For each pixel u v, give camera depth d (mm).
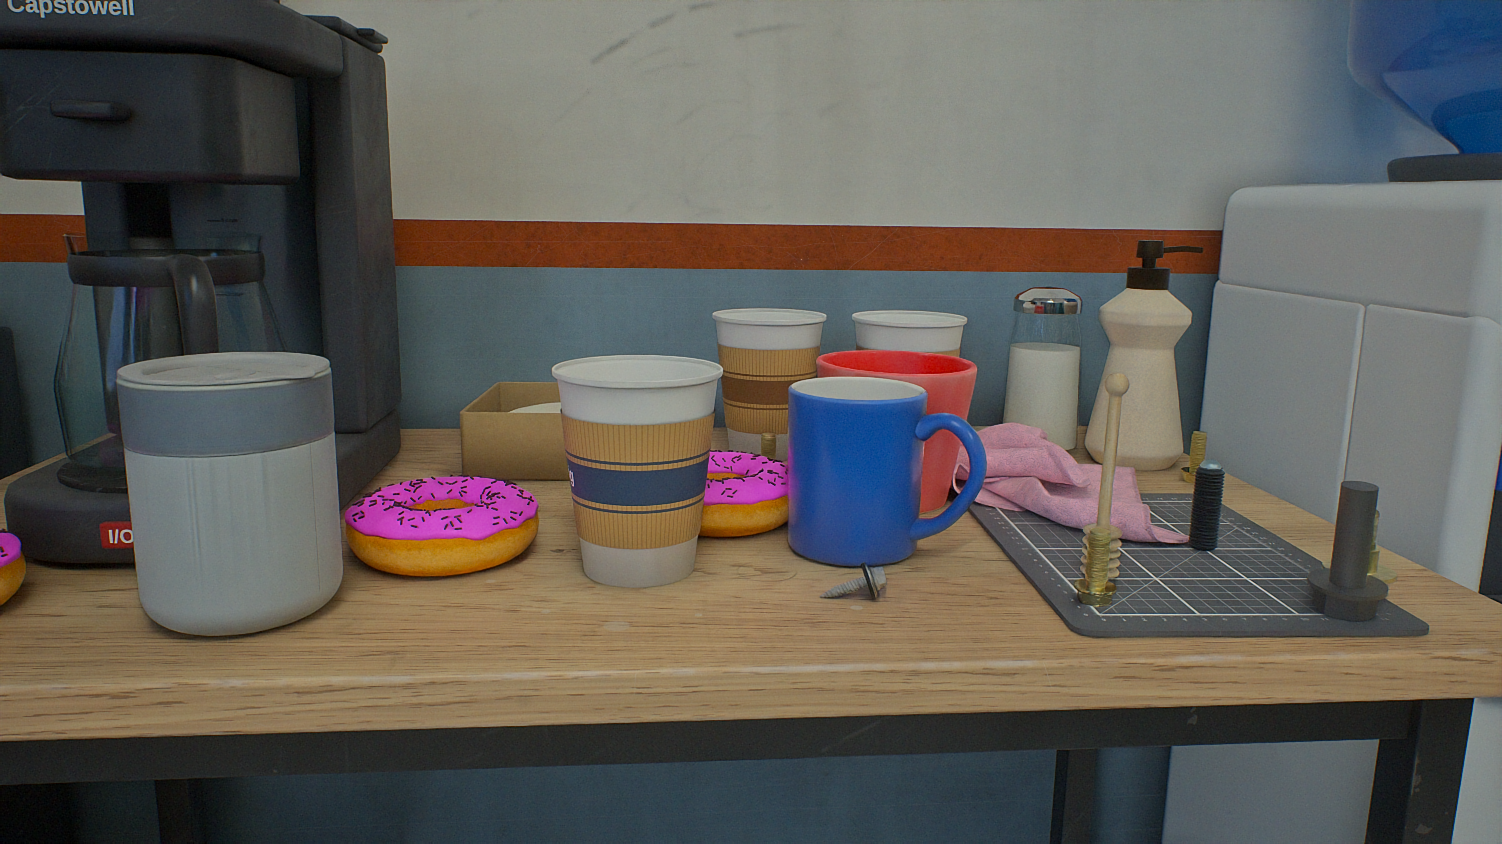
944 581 569
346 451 675
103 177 542
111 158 538
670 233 930
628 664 462
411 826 1016
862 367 751
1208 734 527
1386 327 732
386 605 524
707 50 903
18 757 475
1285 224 848
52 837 921
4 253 883
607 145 910
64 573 561
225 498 461
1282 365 852
